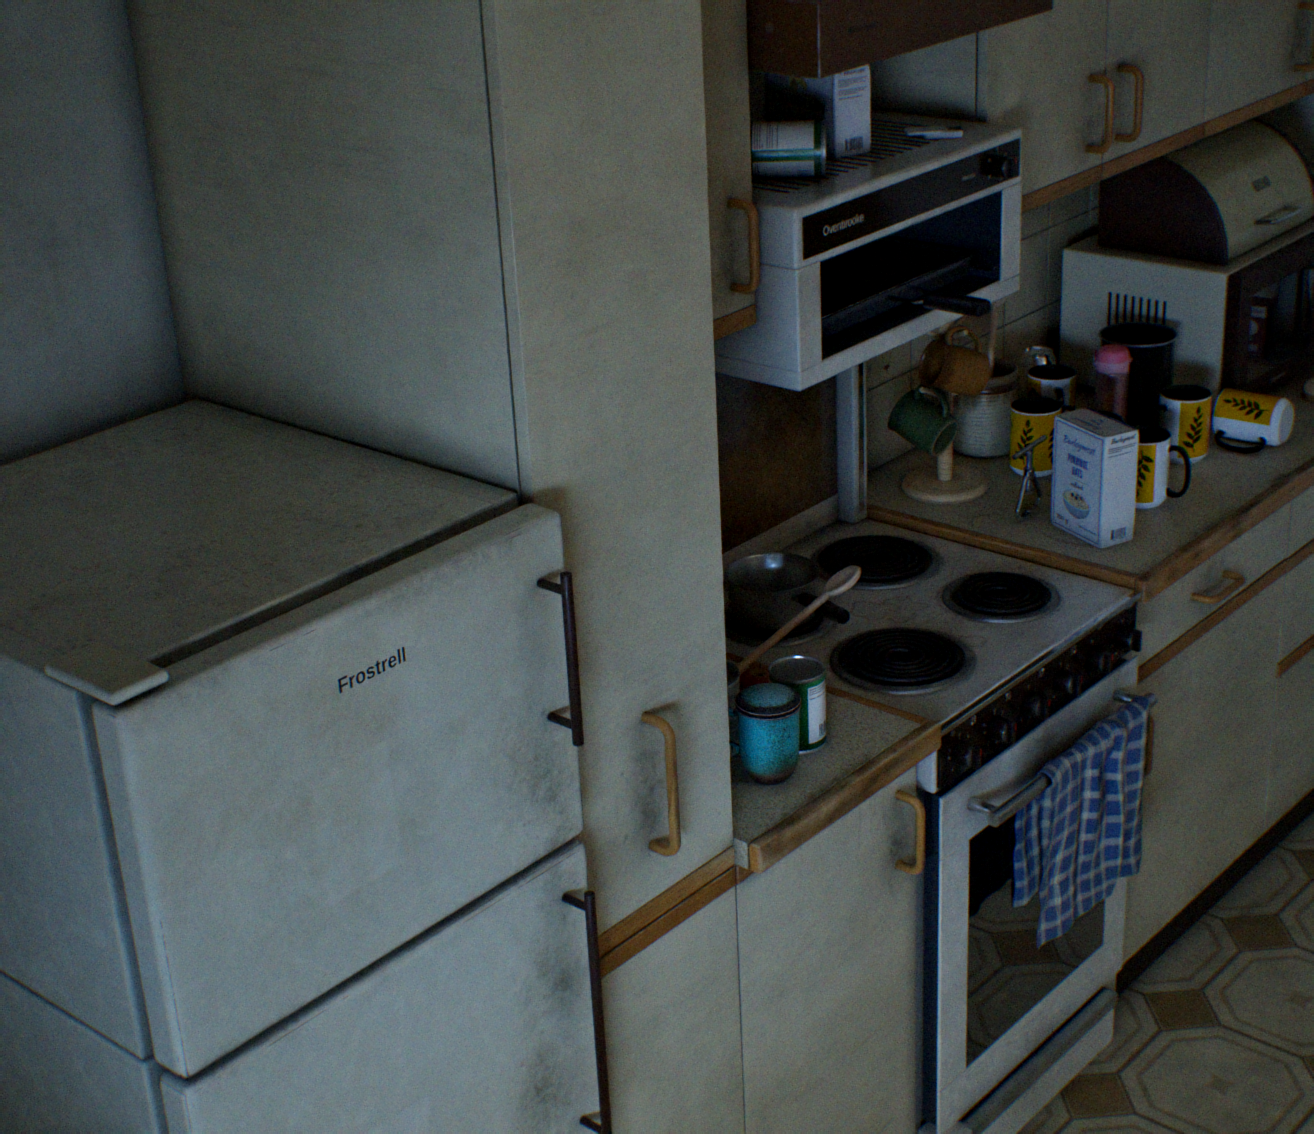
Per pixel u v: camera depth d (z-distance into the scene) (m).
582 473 2.168
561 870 2.219
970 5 2.773
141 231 2.375
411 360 2.171
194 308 2.400
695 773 2.451
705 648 2.407
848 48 2.591
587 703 2.265
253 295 2.315
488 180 2.000
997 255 3.072
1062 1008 3.307
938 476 3.535
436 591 1.971
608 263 2.120
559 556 2.094
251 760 1.842
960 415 3.654
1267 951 3.813
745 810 2.605
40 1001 2.024
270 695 1.841
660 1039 2.529
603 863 2.356
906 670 2.944
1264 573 3.607
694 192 2.197
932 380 3.419
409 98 2.034
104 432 2.352
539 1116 2.294
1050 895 3.034
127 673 1.754
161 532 2.070
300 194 2.198
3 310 2.264
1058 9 3.150
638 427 2.219
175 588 1.942
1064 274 3.892
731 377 3.164
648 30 2.083
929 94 3.121
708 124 2.592
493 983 2.177
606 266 2.119
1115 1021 3.646
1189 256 3.757
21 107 2.222
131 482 2.202
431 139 2.034
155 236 2.391
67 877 1.888
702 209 2.214
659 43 2.100
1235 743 3.690
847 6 2.569
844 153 2.903
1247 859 4.032
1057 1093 3.396
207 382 2.434
